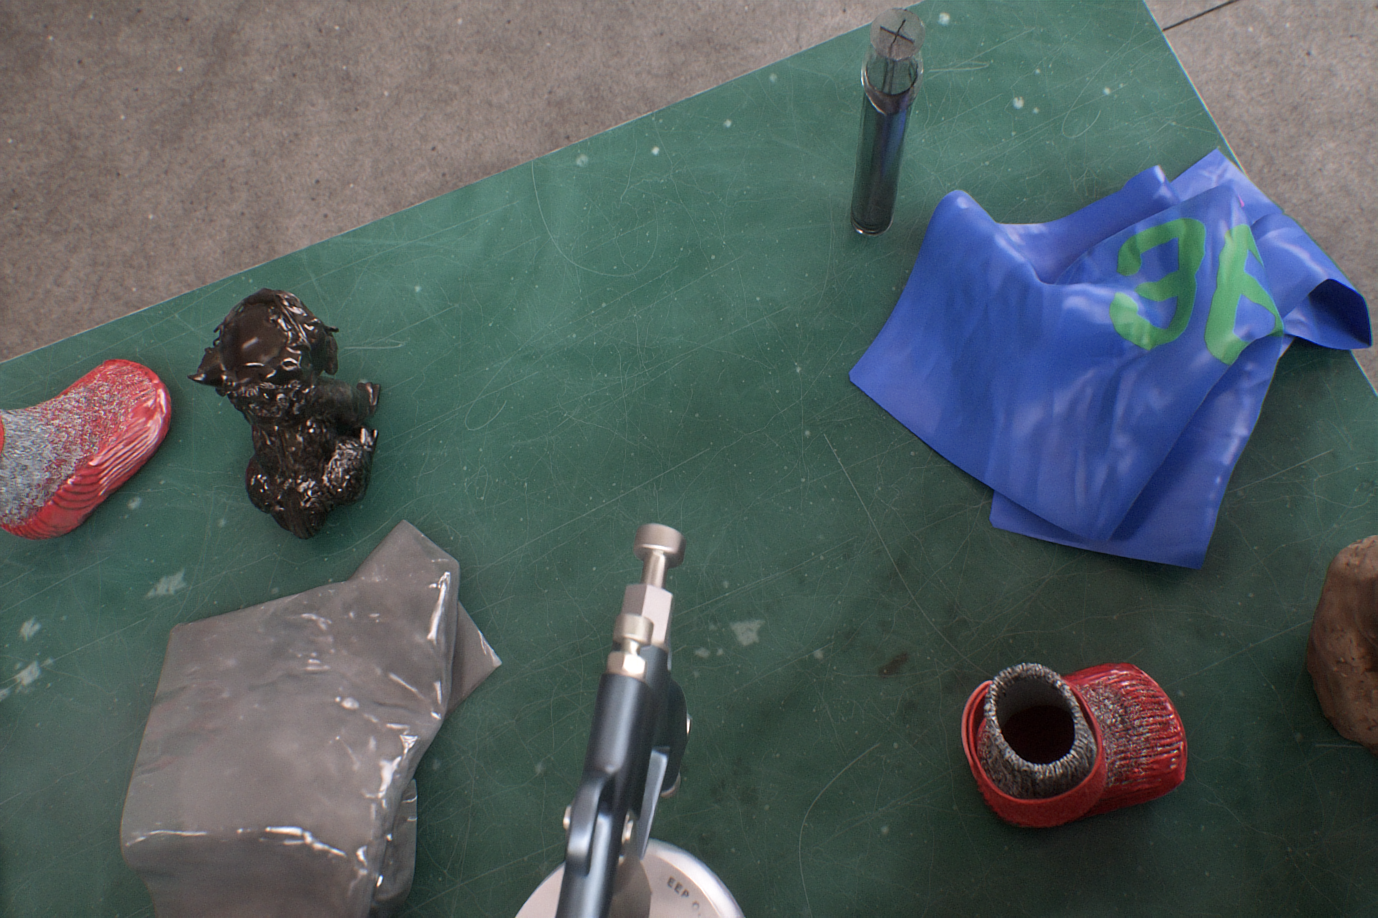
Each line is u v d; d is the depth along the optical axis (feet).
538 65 5.420
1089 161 2.062
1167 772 1.636
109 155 5.394
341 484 1.852
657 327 2.008
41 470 1.803
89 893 1.744
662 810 1.726
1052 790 1.411
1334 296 1.954
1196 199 1.776
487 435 1.958
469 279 2.066
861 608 1.811
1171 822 1.676
